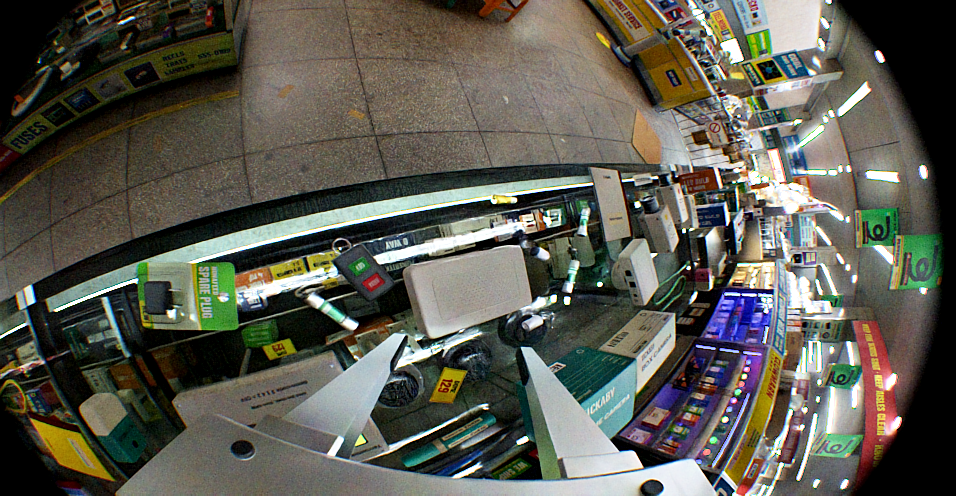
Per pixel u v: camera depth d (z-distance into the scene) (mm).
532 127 1677
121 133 578
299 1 918
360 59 1143
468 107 1446
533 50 1784
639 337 407
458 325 270
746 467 506
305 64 1010
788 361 1117
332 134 1103
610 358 334
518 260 307
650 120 2781
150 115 652
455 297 269
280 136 992
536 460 1126
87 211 521
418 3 1296
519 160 1602
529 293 314
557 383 114
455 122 1402
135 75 441
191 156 800
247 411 166
